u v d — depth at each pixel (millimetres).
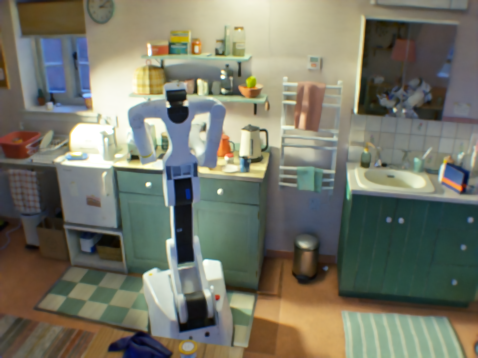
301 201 3372
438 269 2844
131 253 3279
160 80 3053
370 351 2622
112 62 3235
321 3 2794
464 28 2666
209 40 3035
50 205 3877
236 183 2881
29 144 3240
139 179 3015
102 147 3064
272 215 3468
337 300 3094
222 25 2977
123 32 3129
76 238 3480
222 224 3031
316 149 3189
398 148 3053
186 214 2476
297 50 2944
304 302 3079
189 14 2990
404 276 2915
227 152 3143
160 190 3015
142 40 3126
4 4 3217
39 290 3148
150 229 3168
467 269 2802
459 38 2696
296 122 3036
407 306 3014
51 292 3129
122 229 3258
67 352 2593
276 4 2853
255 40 2974
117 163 3045
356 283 3010
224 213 2995
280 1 2841
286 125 3164
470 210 2643
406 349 2626
